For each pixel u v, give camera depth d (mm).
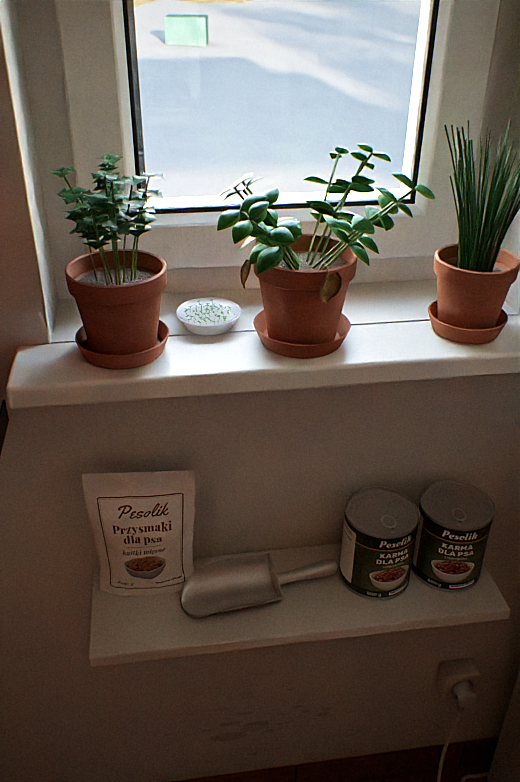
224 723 1300
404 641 1253
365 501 1012
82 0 779
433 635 1256
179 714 1268
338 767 1411
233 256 954
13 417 914
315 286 779
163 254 938
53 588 1073
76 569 1060
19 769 1283
